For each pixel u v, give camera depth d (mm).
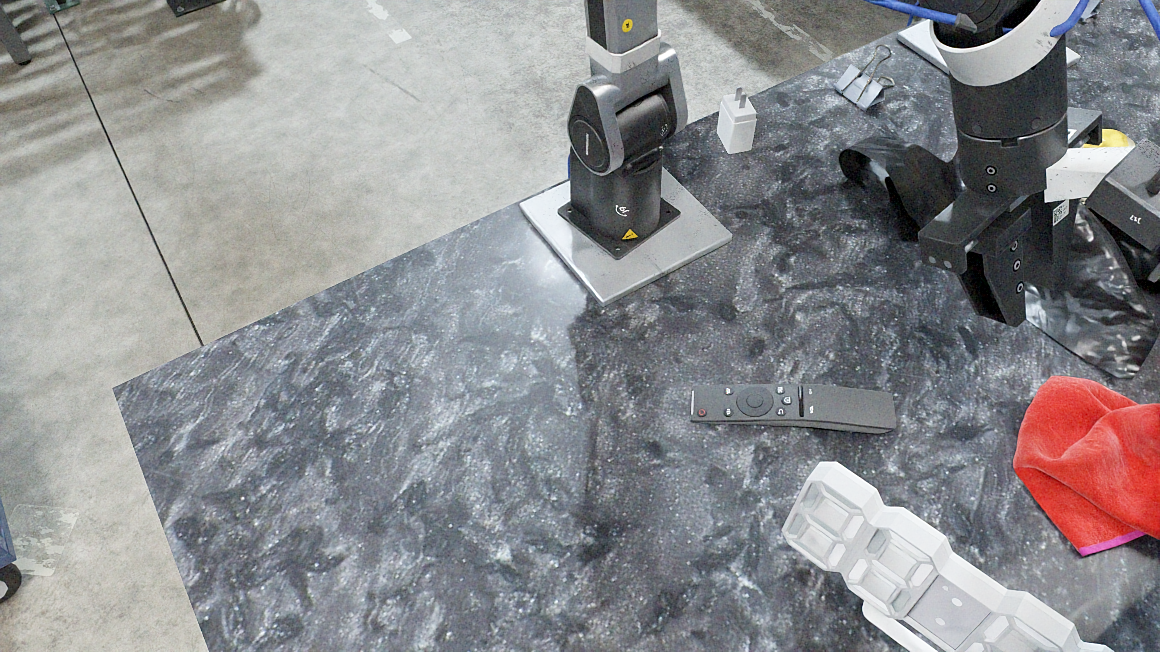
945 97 997
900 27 2408
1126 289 748
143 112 2247
